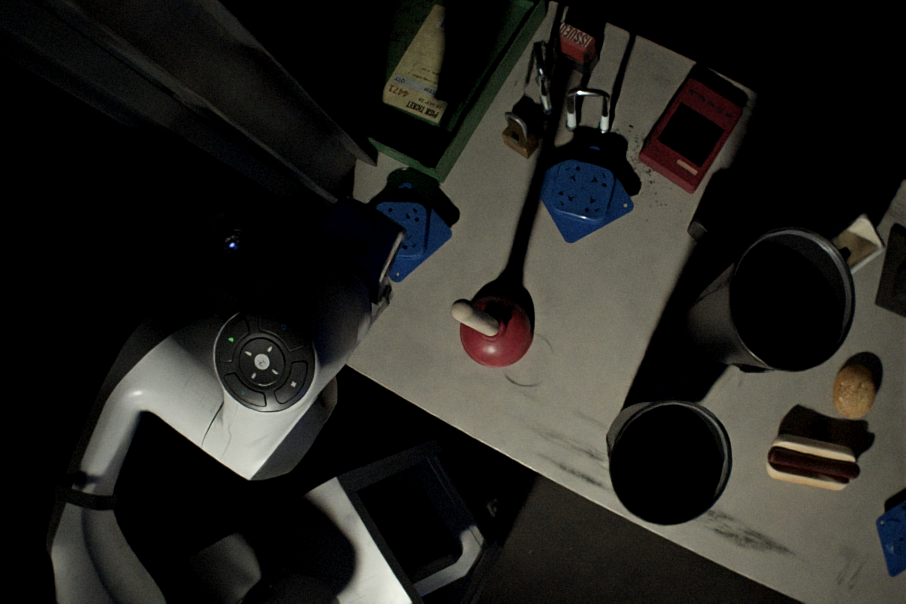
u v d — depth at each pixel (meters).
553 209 0.868
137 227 1.022
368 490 1.786
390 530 1.662
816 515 0.797
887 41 1.819
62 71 0.758
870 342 0.811
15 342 2.250
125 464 2.090
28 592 2.105
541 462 0.871
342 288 0.473
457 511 1.740
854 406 0.775
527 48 0.944
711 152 0.855
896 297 0.778
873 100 1.811
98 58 0.457
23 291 2.269
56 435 2.161
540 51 0.802
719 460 0.558
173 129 0.600
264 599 1.001
